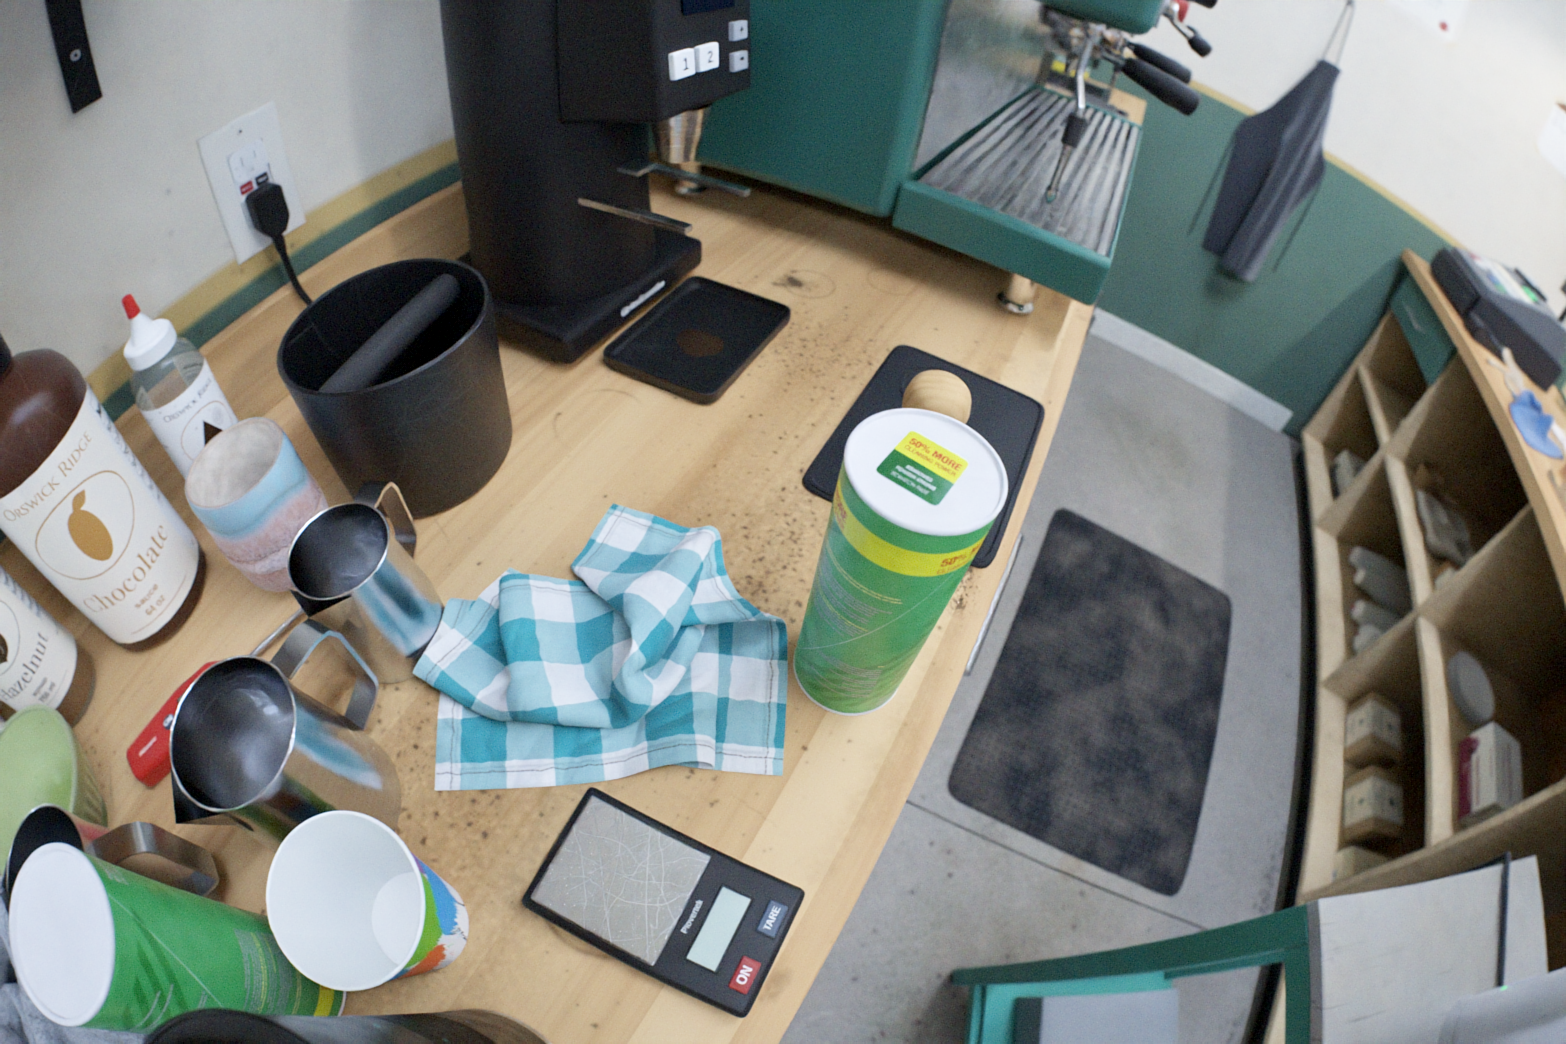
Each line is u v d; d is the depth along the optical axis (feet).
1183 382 7.387
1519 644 3.040
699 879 0.987
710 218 2.360
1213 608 5.259
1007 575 1.979
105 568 0.886
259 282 1.389
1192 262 6.430
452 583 1.323
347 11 1.151
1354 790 3.751
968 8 1.636
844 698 1.197
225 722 0.822
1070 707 4.561
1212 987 3.330
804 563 1.462
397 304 1.416
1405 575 4.996
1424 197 4.312
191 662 1.095
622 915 0.932
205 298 1.246
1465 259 3.875
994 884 3.780
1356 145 4.459
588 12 1.070
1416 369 5.237
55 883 0.362
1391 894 1.120
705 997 0.882
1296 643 5.167
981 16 1.785
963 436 0.913
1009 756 4.294
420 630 1.135
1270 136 4.963
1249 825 4.082
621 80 1.171
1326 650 4.677
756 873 1.017
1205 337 6.954
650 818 1.054
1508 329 3.467
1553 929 1.952
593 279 1.713
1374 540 5.283
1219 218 5.885
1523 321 3.345
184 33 0.789
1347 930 1.073
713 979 0.901
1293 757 4.451
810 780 1.174
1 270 0.648
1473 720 2.930
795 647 1.337
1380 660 3.940
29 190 0.634
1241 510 6.133
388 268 1.337
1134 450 6.429
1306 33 3.990
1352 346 5.901
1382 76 3.794
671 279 1.958
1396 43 3.459
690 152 1.426
